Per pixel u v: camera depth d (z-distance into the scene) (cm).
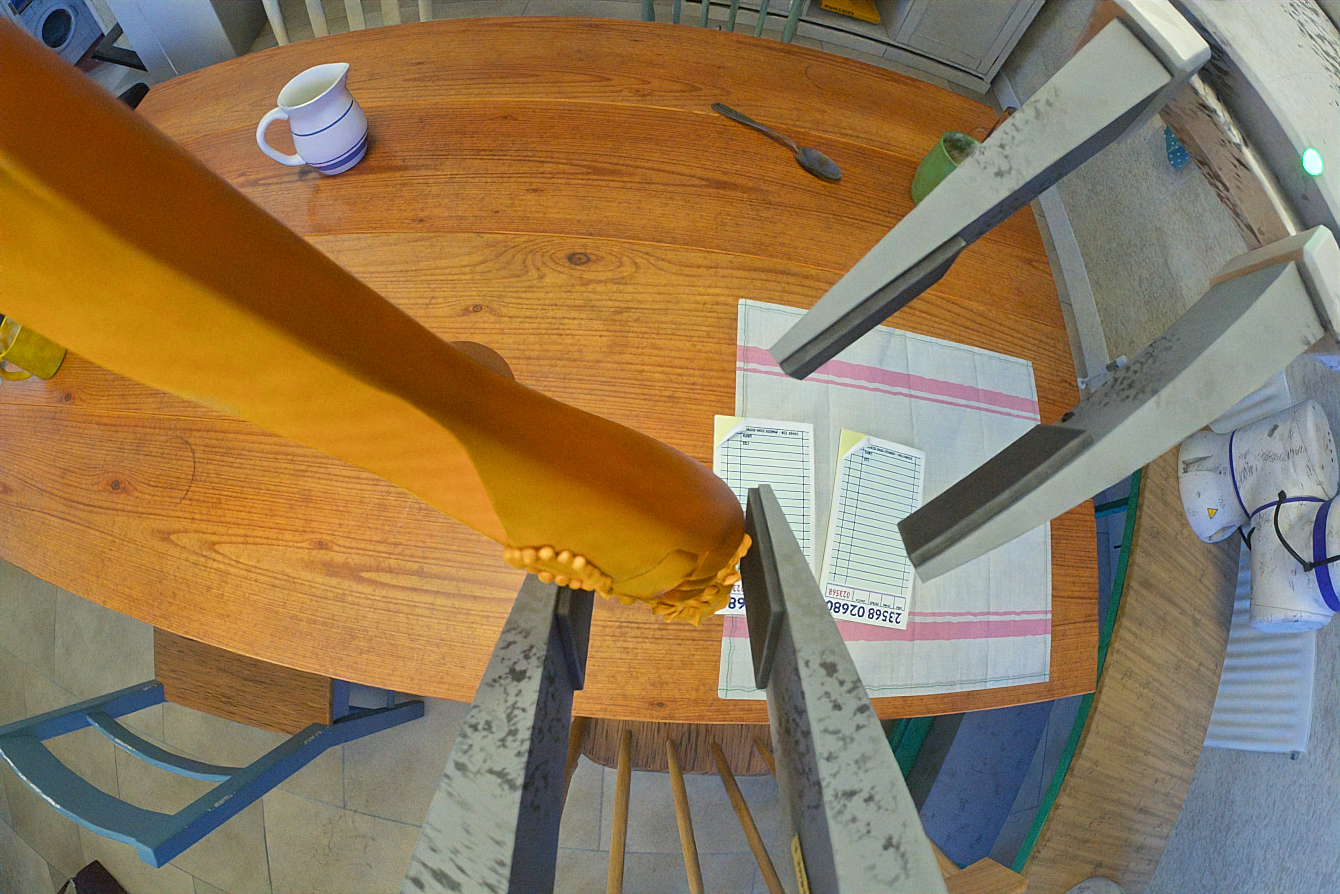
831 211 54.0
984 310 53.4
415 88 53.7
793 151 55.9
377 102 52.8
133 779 86.5
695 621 10.5
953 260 7.0
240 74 53.6
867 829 5.1
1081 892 46.4
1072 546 47.8
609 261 49.5
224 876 85.0
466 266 48.0
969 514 6.9
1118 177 122.8
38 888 58.1
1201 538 63.7
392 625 39.8
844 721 6.4
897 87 62.4
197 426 41.4
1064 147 5.5
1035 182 6.2
